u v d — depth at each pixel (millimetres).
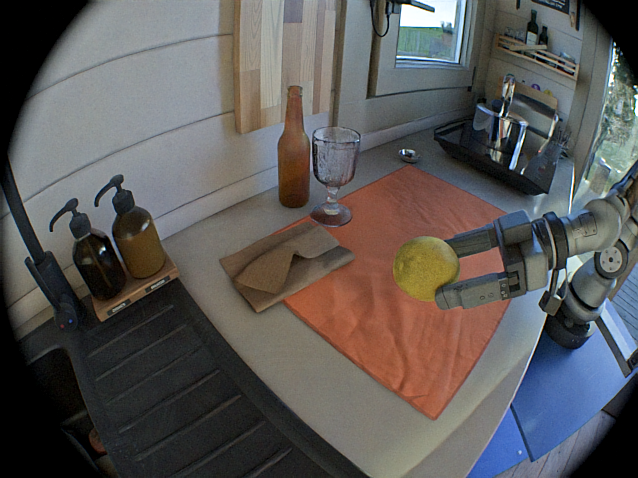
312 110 587
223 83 443
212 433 253
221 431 257
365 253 498
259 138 561
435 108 995
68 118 266
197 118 442
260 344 355
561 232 263
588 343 483
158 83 357
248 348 349
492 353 353
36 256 237
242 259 466
